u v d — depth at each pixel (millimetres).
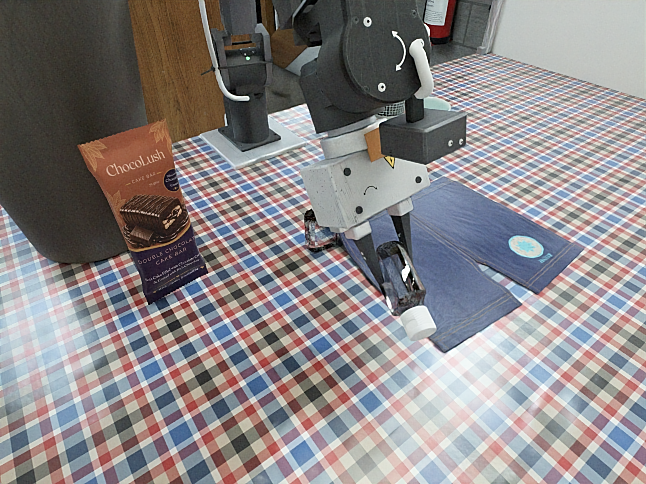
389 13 237
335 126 308
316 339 426
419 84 251
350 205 312
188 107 1847
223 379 392
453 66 1052
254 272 500
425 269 499
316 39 320
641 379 392
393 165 331
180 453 342
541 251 523
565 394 380
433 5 2057
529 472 330
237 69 632
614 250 528
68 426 359
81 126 394
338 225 322
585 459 338
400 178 336
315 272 499
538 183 645
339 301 465
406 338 427
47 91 360
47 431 356
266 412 368
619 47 891
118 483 325
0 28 317
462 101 885
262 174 667
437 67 1047
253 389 385
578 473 330
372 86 242
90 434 354
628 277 492
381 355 412
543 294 472
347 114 303
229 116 733
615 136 763
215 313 452
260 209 596
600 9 892
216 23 1749
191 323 442
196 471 331
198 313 452
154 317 448
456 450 343
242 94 665
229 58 628
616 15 873
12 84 347
